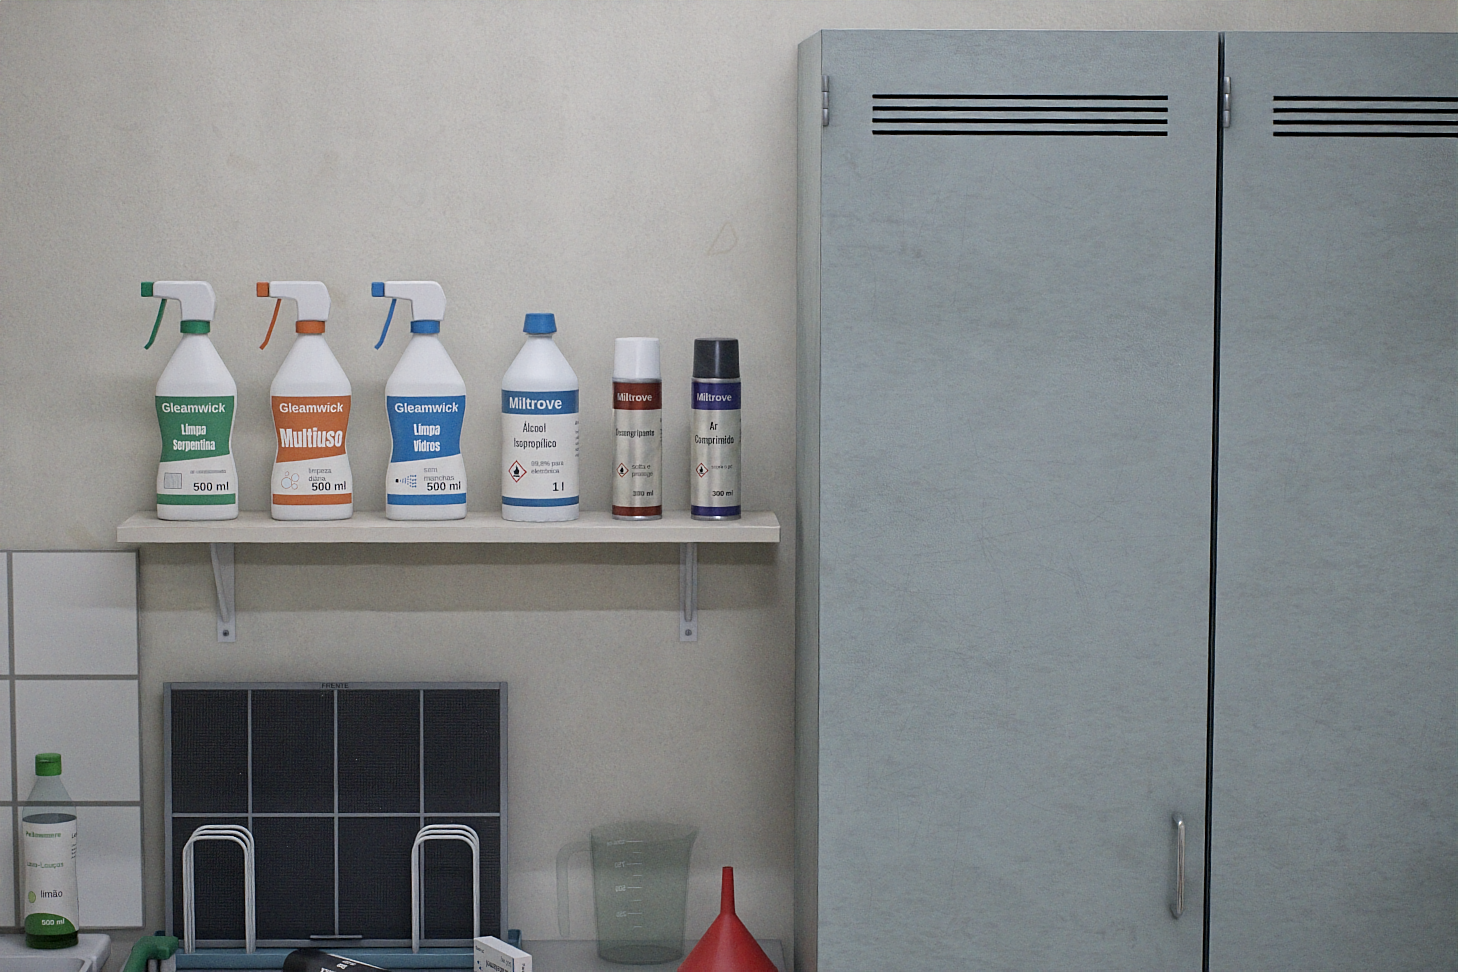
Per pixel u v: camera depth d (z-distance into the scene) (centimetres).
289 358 371.5
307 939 382.9
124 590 382.9
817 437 338.3
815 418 342.0
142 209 379.3
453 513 373.2
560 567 384.8
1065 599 335.8
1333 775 338.4
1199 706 337.3
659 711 386.8
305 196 379.7
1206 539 335.6
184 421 370.8
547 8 378.3
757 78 379.7
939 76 330.1
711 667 386.5
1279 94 331.2
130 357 381.0
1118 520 335.1
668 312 382.2
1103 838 338.4
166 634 384.4
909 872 338.2
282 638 384.8
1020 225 331.9
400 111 379.0
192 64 377.8
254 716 385.6
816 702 340.3
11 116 377.9
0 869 385.8
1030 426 333.9
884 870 338.1
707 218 381.2
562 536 367.4
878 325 332.5
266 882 382.6
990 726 336.9
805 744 362.5
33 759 384.6
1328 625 336.8
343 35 378.0
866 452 333.7
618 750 387.2
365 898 382.9
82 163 378.6
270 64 378.1
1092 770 337.7
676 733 387.2
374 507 383.5
